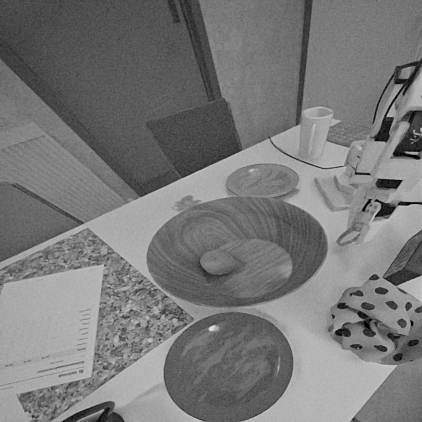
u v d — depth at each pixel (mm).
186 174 657
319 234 249
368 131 526
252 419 218
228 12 886
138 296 304
